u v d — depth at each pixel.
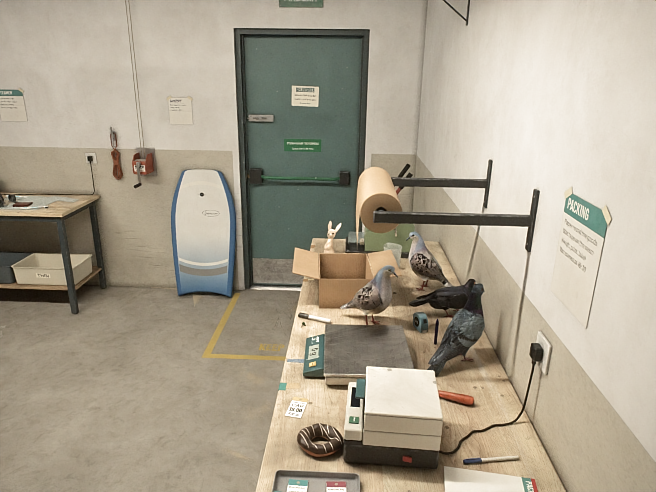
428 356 1.729
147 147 4.043
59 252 4.375
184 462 2.474
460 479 1.199
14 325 3.755
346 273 2.337
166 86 3.884
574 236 1.179
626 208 0.966
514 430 1.377
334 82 3.913
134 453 2.527
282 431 1.362
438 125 3.024
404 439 1.209
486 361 1.703
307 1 3.641
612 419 0.995
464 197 2.303
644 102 0.917
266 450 1.294
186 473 2.407
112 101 3.940
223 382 3.107
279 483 1.187
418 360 1.704
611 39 1.039
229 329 3.738
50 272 3.918
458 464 1.256
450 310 2.063
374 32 3.691
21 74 3.906
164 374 3.180
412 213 1.445
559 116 1.286
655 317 0.867
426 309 2.069
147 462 2.471
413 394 1.263
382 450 1.226
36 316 3.894
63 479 2.363
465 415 1.435
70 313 3.949
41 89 3.936
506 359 1.649
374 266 2.151
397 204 1.486
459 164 2.425
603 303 1.042
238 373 3.201
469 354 1.744
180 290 4.232
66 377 3.137
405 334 1.871
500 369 1.659
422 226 3.546
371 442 1.221
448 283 2.189
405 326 1.929
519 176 1.573
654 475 0.857
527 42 1.534
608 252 1.028
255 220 4.304
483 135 2.007
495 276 1.794
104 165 4.107
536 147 1.438
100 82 3.897
